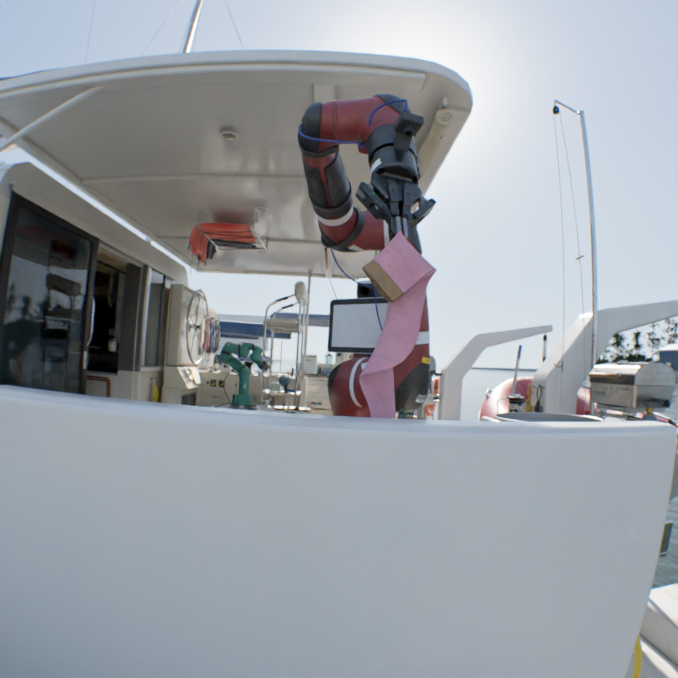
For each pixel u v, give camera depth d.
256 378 5.358
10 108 1.680
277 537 0.501
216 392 5.316
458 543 0.510
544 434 0.522
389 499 0.509
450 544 0.509
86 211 2.998
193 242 3.510
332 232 1.118
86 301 3.097
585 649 0.508
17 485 0.488
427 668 0.499
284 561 0.500
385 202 0.690
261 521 0.502
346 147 2.329
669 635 1.311
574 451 0.521
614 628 0.511
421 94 1.762
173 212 3.518
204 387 5.326
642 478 0.523
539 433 0.522
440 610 0.504
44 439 0.494
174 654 0.486
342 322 1.420
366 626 0.500
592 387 2.154
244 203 3.300
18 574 0.481
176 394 4.719
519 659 0.504
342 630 0.498
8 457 0.490
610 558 0.516
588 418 0.744
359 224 1.130
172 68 1.562
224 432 0.505
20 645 0.473
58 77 1.522
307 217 3.605
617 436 0.525
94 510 0.493
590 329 2.470
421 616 0.503
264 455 0.506
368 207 0.684
